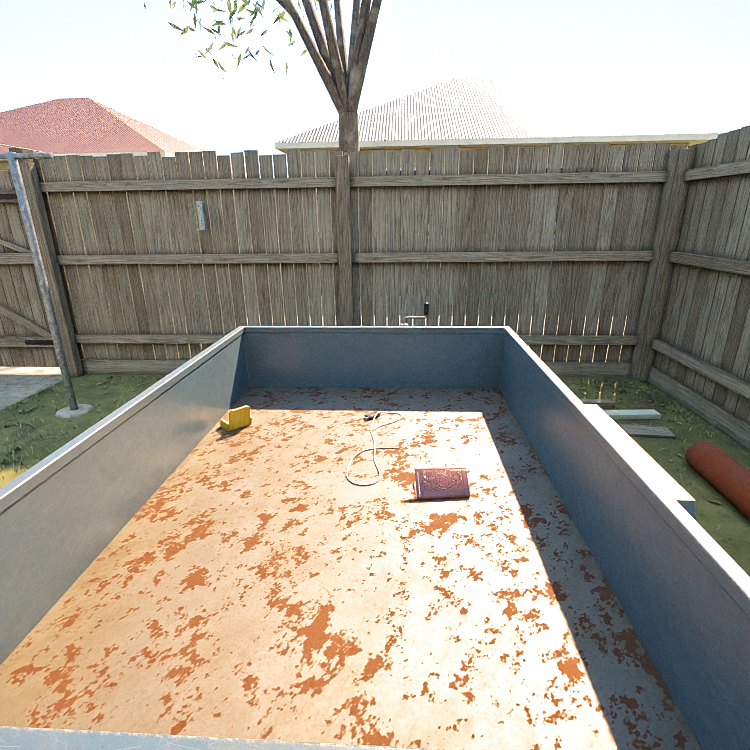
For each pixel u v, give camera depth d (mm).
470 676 839
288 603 1003
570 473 1288
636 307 3675
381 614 972
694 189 3203
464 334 2147
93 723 769
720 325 2932
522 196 3453
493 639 912
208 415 1808
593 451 1136
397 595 1020
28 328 3998
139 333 3982
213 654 888
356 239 3623
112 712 786
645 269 3576
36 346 4012
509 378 2021
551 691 811
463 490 1368
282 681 835
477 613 972
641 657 871
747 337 2702
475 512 1302
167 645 908
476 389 2217
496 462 1562
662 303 3535
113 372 4091
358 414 1954
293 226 3617
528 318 3752
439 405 2036
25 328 4003
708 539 733
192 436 1670
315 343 2202
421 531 1226
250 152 3458
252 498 1379
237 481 1469
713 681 696
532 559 1122
